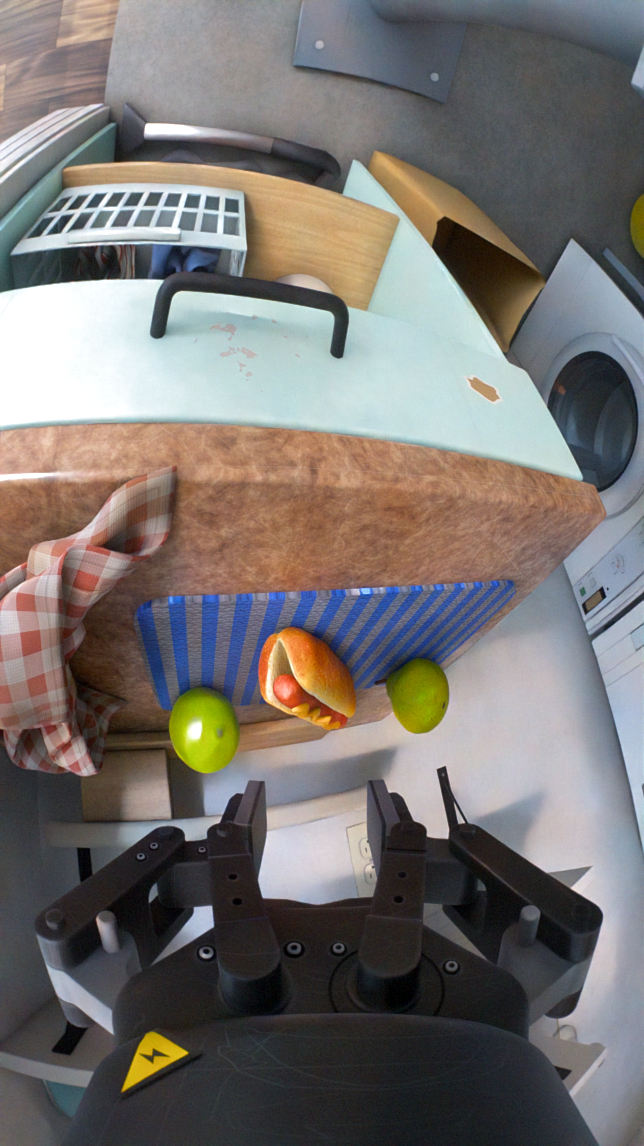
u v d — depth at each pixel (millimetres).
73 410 157
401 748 713
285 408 204
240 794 145
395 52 513
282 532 211
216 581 231
